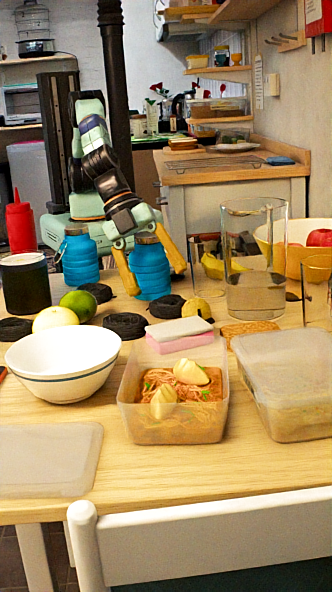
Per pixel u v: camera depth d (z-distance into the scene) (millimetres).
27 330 946
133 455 621
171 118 3171
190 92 3781
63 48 4767
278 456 600
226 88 3165
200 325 876
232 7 1936
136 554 474
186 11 2361
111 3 1378
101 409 717
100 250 1343
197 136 2858
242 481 566
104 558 473
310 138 1718
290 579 793
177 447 629
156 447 632
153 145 2777
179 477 579
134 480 580
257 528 476
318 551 497
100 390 764
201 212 1794
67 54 4783
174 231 1797
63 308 885
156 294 1076
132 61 4259
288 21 1827
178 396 694
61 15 4682
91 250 1182
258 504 468
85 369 689
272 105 2162
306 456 596
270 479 565
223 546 481
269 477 568
